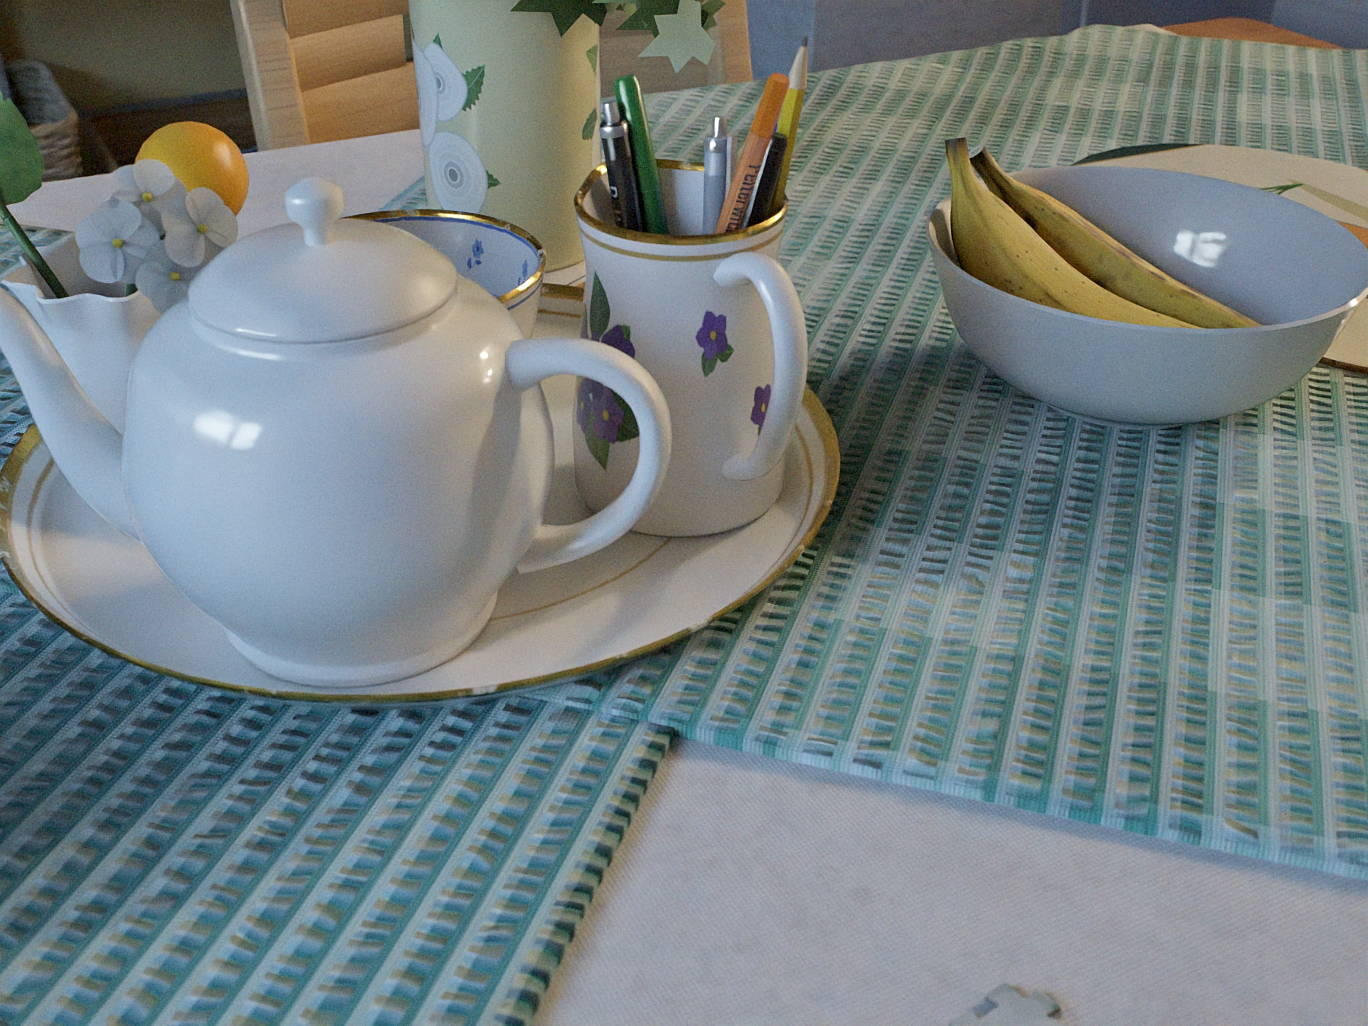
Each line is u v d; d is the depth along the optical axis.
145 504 0.478
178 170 0.603
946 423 0.685
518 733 0.501
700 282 0.548
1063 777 0.486
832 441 0.637
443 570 0.480
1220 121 1.053
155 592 0.563
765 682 0.524
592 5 0.757
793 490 0.629
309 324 0.458
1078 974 0.424
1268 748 0.499
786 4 1.799
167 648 0.535
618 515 0.514
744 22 1.186
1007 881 0.454
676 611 0.557
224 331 0.463
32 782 0.482
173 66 1.832
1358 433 0.683
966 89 1.112
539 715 0.509
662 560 0.585
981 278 0.698
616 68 1.182
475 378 0.475
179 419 0.460
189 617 0.551
